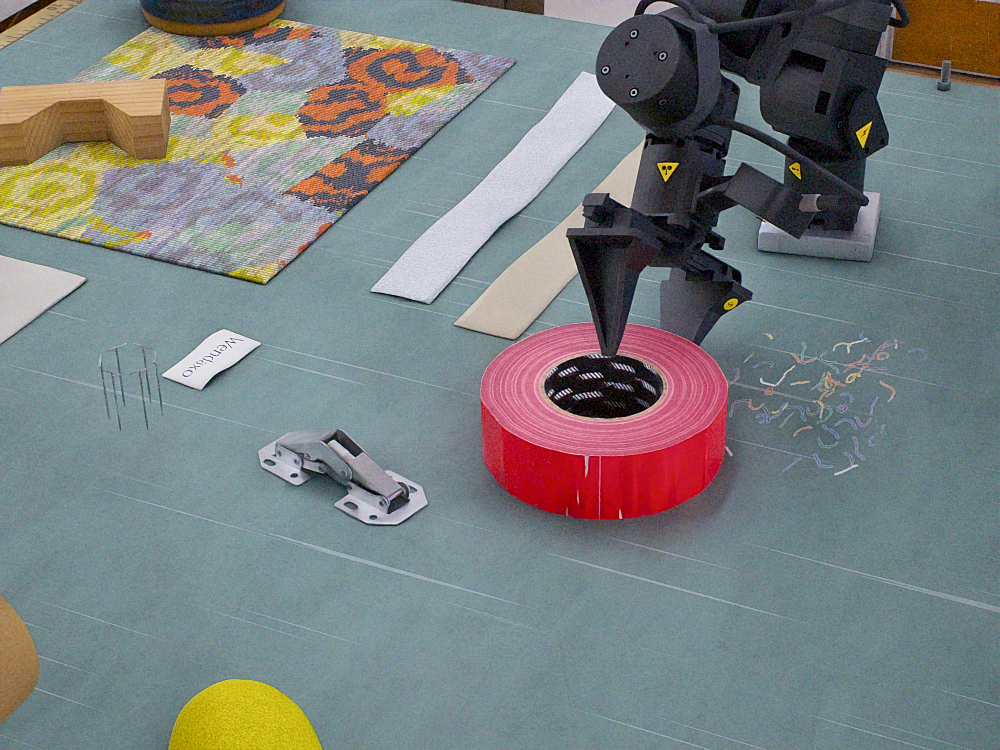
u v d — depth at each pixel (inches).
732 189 49.60
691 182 50.90
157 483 49.26
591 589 45.35
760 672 42.81
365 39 72.84
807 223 49.72
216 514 48.10
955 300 56.12
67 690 42.75
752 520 47.47
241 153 64.89
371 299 56.81
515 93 68.75
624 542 46.83
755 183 49.18
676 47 49.01
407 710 42.00
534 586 45.48
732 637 43.81
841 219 58.19
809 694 42.18
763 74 51.49
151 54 72.04
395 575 45.93
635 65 49.54
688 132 50.83
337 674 43.02
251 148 65.20
